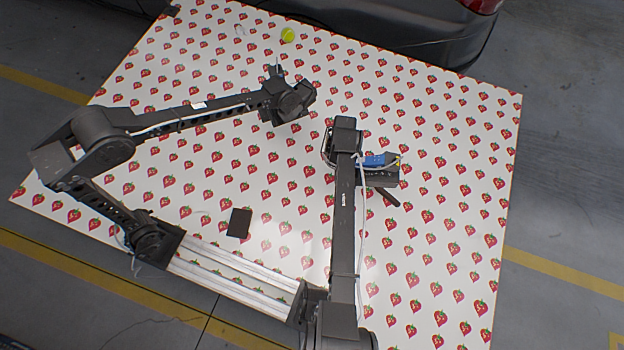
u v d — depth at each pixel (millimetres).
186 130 1069
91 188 483
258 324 1474
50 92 1933
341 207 441
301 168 1031
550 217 1749
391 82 1189
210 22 1270
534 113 2027
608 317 1553
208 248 878
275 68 786
